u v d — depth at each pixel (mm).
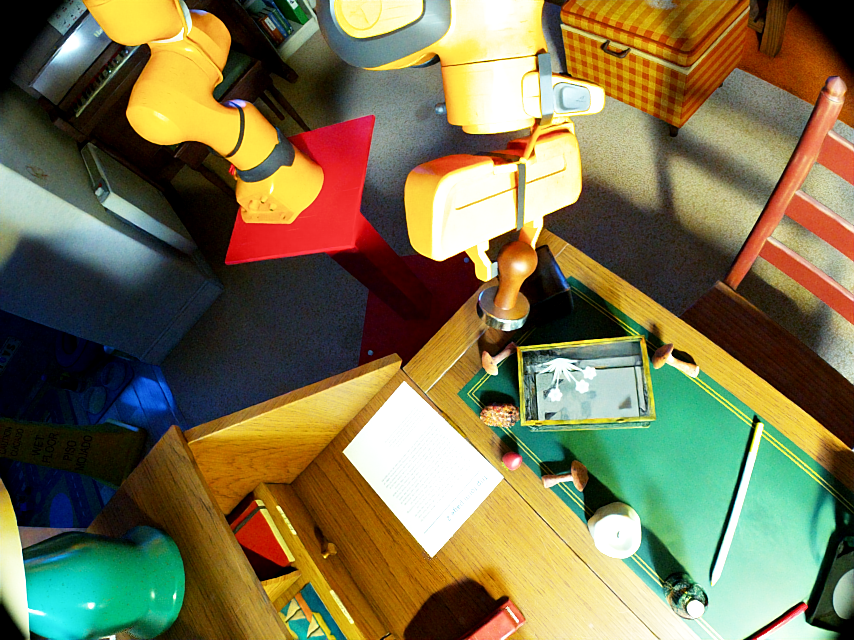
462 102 338
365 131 942
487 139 1745
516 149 409
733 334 809
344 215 884
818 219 580
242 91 1784
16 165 1224
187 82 630
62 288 1524
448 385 652
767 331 787
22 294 1428
